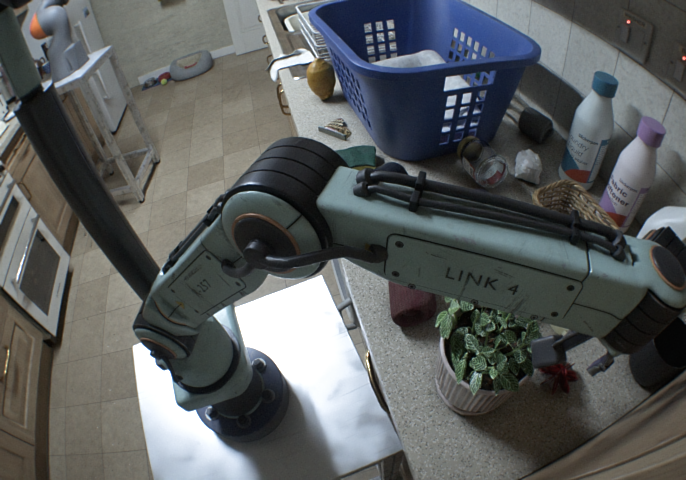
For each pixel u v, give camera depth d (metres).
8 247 1.291
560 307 0.180
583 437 0.418
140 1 2.885
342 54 0.657
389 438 0.585
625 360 0.476
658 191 0.568
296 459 0.573
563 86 0.763
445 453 0.441
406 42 1.014
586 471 0.154
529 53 0.622
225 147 2.490
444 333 0.394
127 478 1.181
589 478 0.135
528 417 0.454
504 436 0.443
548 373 0.484
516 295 0.187
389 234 0.190
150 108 3.094
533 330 0.376
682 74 0.407
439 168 0.782
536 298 0.183
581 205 0.629
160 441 0.594
